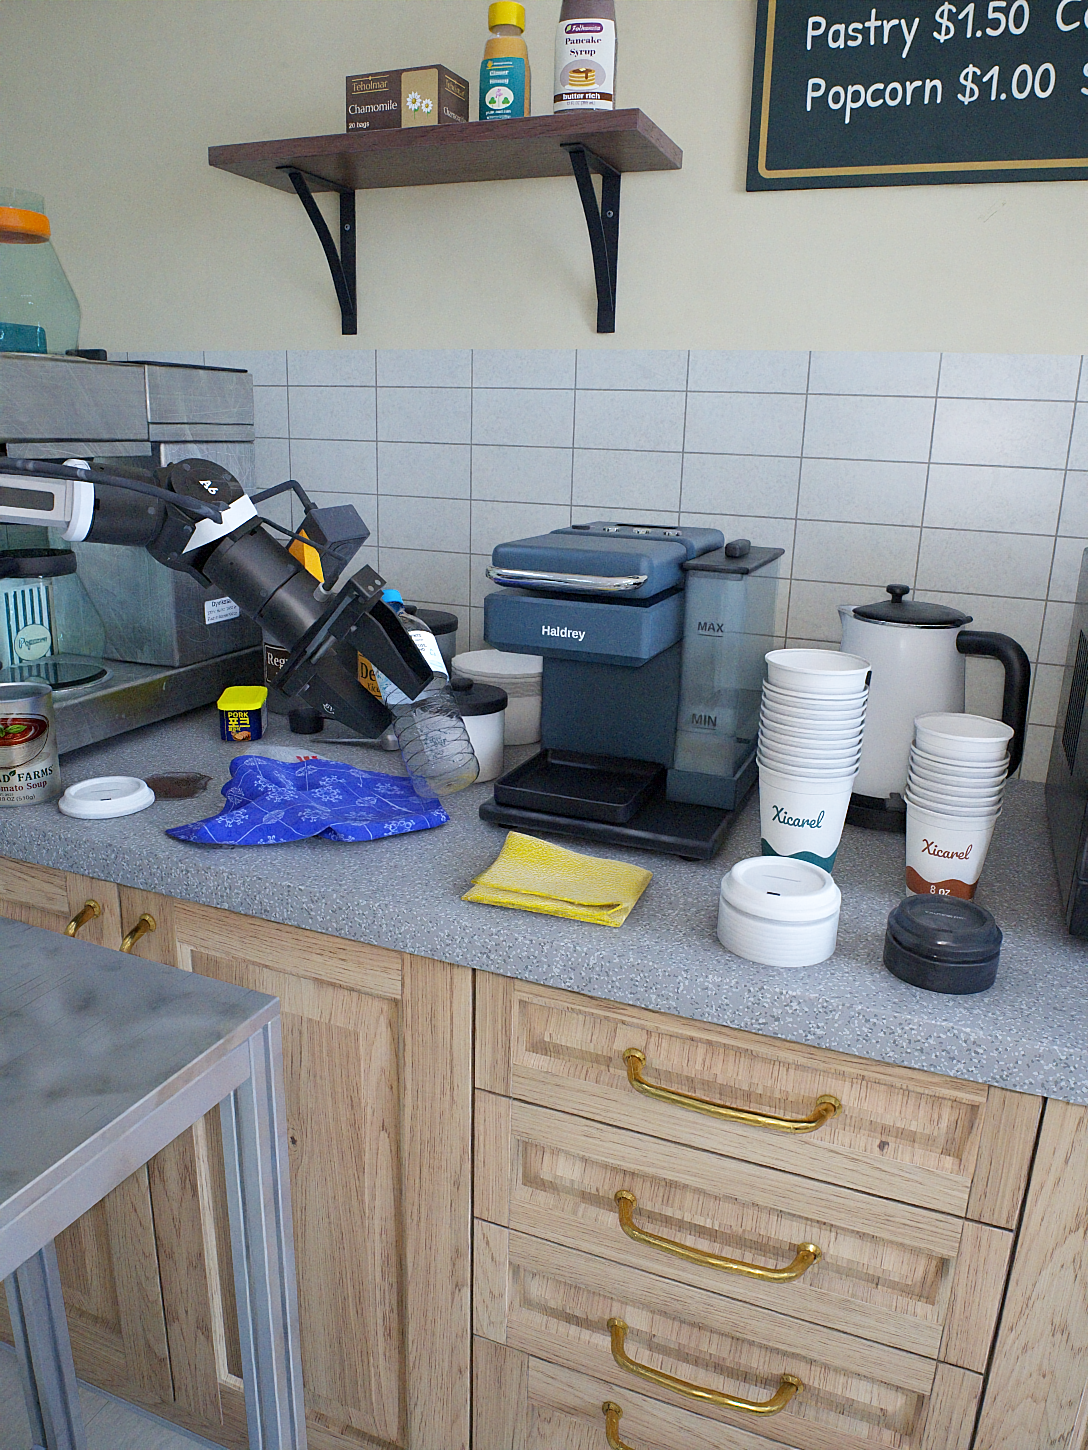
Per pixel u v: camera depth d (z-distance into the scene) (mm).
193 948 1028
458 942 853
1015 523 1201
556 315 1341
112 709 1249
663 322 1293
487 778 1180
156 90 1475
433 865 954
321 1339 1103
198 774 1177
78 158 1552
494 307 1369
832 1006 745
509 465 1416
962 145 1119
